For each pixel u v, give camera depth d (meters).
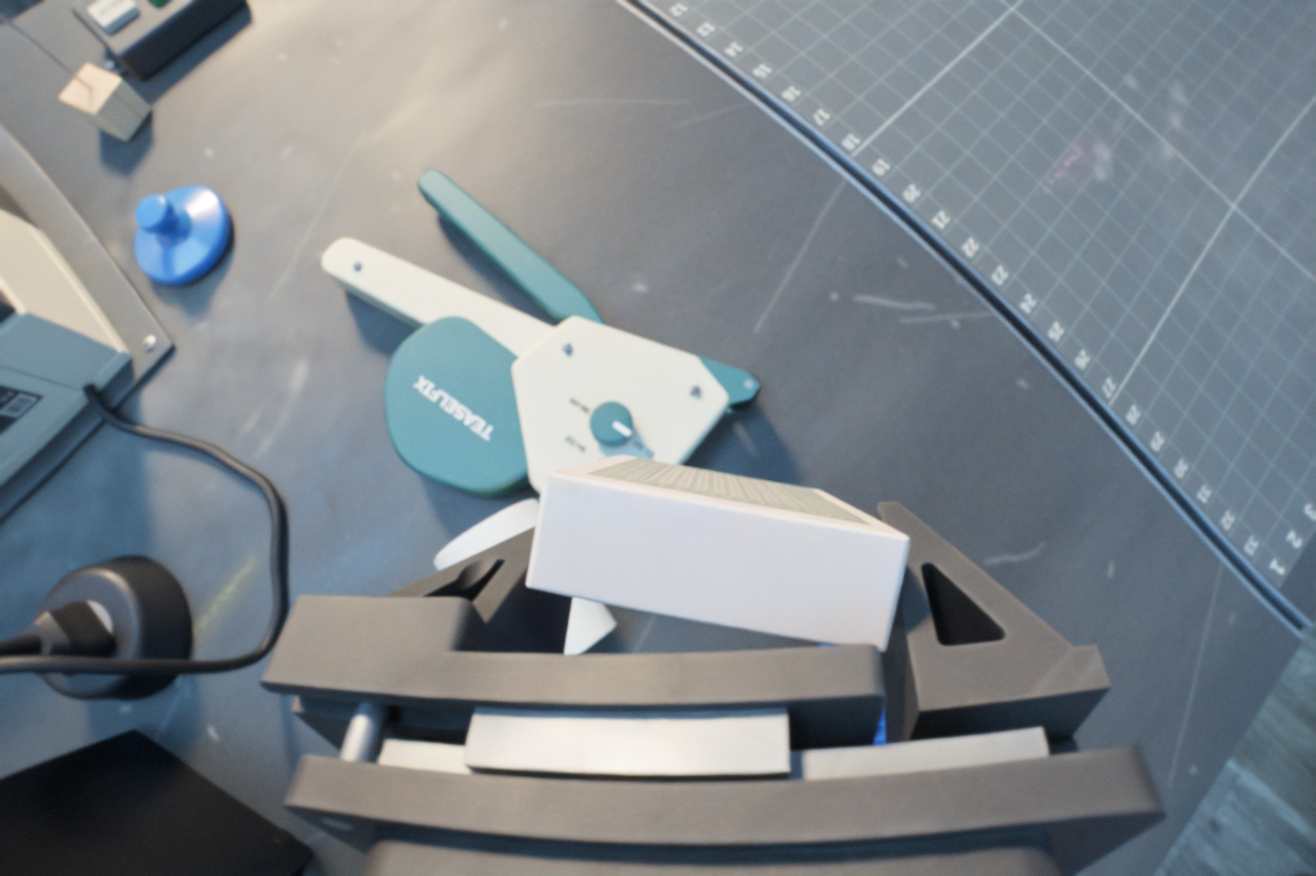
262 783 0.311
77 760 0.269
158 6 0.378
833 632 0.103
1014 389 0.375
